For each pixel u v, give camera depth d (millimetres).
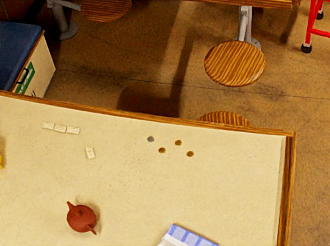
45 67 2687
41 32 2589
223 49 2427
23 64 2399
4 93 1808
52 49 3045
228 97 2755
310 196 2254
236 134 1685
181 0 3421
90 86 2810
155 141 1660
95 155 1607
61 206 1439
